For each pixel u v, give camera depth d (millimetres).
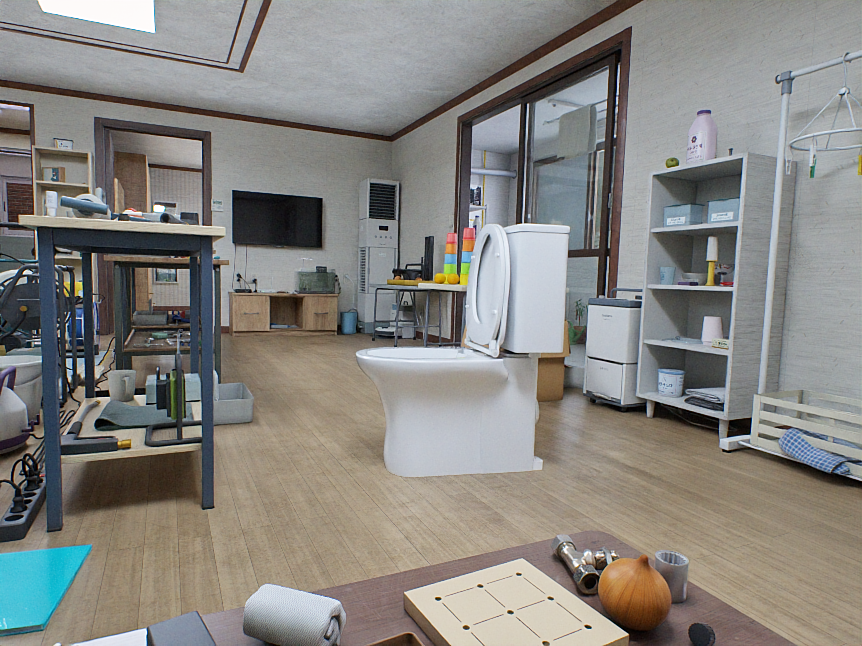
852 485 1870
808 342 2328
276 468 1876
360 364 1817
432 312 5616
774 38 2442
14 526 1329
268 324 5712
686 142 2860
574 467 1971
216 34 3829
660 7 2999
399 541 1384
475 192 5407
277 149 5994
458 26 3602
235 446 2099
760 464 2063
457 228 5122
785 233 2363
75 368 2904
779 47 2422
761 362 2259
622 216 3266
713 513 1608
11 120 6257
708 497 1728
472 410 1858
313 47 4002
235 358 4227
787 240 2373
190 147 7372
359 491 1697
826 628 1079
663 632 576
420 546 1361
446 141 5291
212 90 5019
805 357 2339
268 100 5264
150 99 5337
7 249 8359
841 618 1113
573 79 3687
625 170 3241
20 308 2477
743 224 2242
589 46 3501
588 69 3555
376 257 6224
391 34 3750
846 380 2199
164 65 4438
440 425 1838
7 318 2563
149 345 2708
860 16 2140
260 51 4102
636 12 3151
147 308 6707
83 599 1105
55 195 1375
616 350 2813
